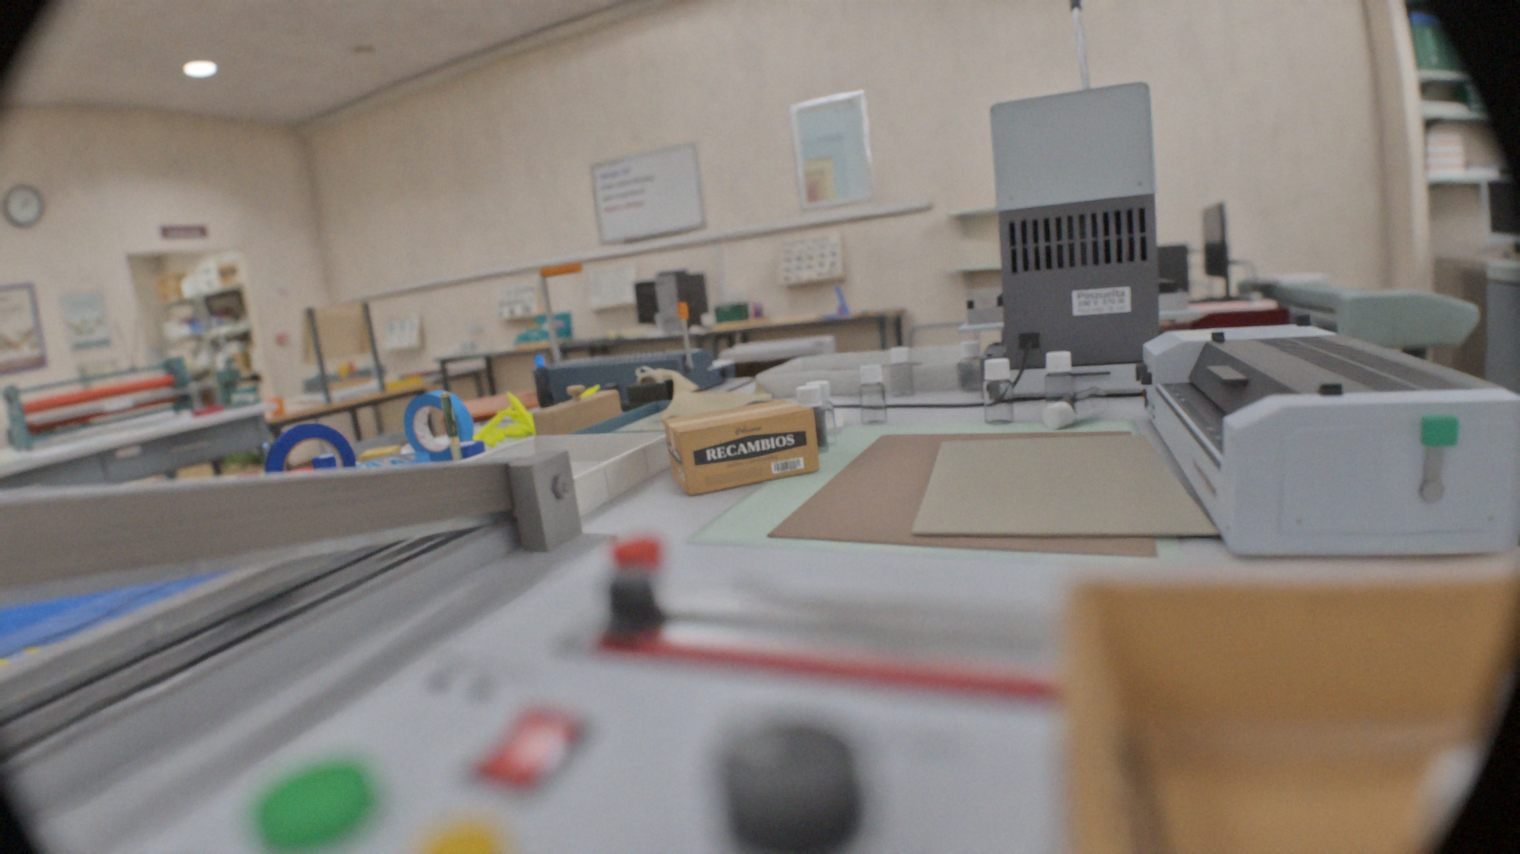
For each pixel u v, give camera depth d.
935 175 4.381
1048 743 0.130
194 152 5.506
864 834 0.110
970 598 0.194
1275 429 0.433
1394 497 0.409
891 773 0.128
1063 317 1.049
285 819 0.119
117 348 4.986
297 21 4.235
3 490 2.102
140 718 0.324
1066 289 1.038
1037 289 1.054
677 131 4.981
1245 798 0.103
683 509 0.749
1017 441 0.834
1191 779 0.110
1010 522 0.581
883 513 0.653
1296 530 0.439
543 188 5.527
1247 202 3.731
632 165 5.168
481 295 6.019
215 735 0.339
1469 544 0.394
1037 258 1.186
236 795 0.137
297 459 6.437
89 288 4.781
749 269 5.012
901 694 0.166
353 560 0.479
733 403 1.278
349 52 4.923
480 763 0.142
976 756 0.130
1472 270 2.705
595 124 5.220
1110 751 0.115
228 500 0.366
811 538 0.614
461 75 5.589
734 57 4.695
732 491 0.795
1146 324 1.005
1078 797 0.080
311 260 6.591
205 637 0.393
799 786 0.108
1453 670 0.100
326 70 5.180
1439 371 0.471
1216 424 0.585
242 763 0.313
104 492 0.307
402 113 5.918
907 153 4.415
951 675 0.154
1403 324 1.974
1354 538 0.426
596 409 1.314
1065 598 0.113
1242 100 3.615
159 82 4.639
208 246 5.657
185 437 2.741
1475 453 0.382
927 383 1.306
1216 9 3.548
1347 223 3.541
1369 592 0.104
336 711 0.357
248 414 2.959
